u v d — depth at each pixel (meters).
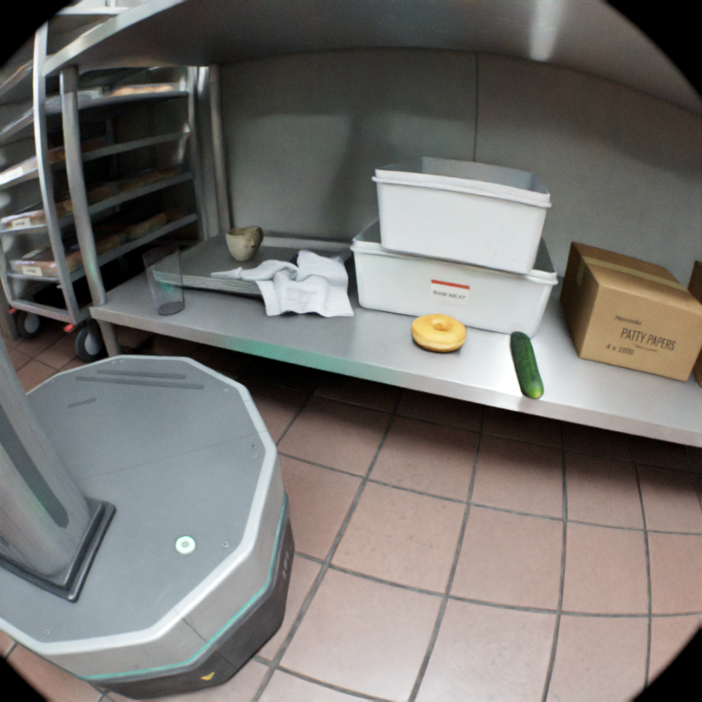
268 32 0.691
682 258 0.865
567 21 0.390
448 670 0.428
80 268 0.970
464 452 0.801
